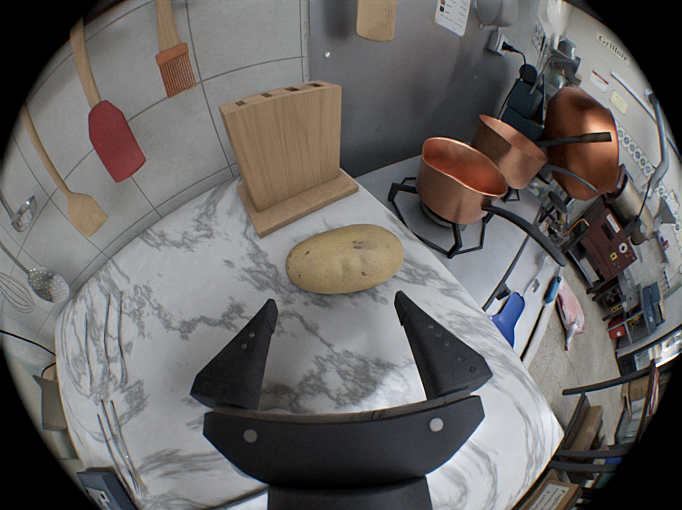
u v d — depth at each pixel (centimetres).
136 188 19.0
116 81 6.9
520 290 37.1
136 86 9.7
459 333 17.8
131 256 21.0
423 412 5.9
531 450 8.4
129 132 11.1
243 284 20.1
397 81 32.2
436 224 35.2
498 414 12.5
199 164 24.6
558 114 29.2
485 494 6.7
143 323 16.2
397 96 35.8
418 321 10.7
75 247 13.5
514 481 6.4
